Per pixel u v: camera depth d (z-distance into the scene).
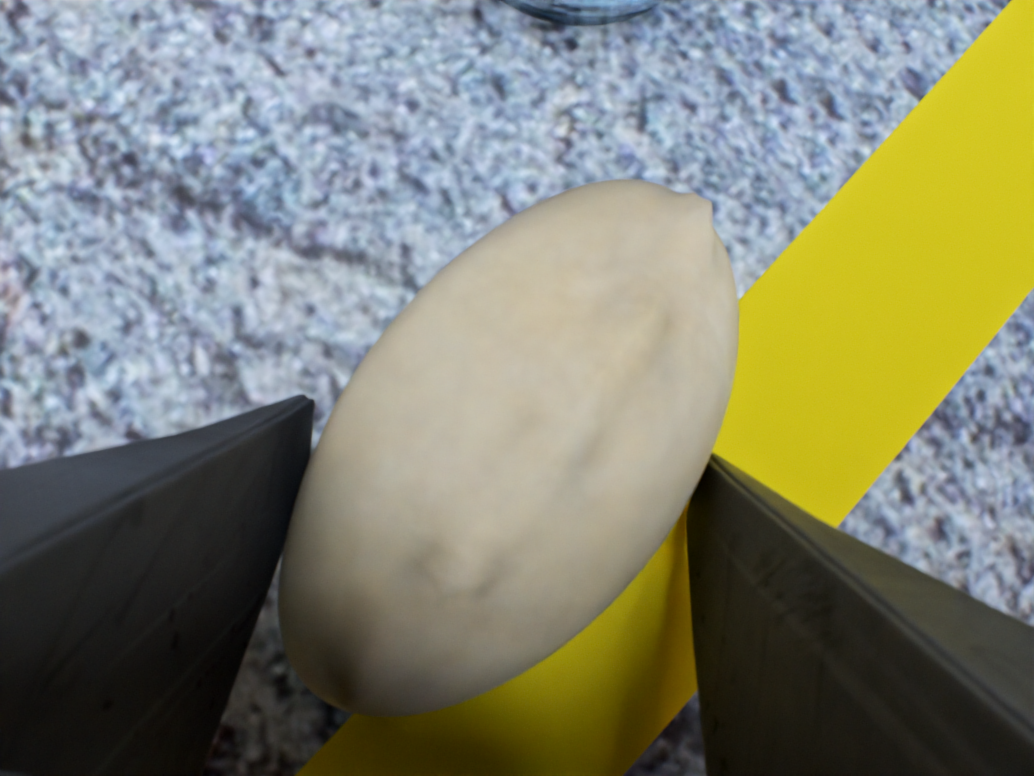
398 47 0.117
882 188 0.121
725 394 0.096
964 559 0.117
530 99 0.118
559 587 0.085
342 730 0.106
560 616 0.087
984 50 0.126
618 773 0.109
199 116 0.113
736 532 0.087
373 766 0.106
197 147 0.113
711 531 0.095
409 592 0.081
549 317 0.084
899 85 0.124
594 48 0.120
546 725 0.108
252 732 0.105
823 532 0.074
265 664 0.106
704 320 0.092
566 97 0.119
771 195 0.120
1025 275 0.122
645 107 0.119
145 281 0.110
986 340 0.120
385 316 0.113
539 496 0.080
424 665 0.086
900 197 0.122
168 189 0.112
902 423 0.118
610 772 0.108
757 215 0.119
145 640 0.063
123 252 0.110
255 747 0.105
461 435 0.081
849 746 0.058
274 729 0.105
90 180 0.111
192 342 0.110
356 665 0.083
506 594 0.083
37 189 0.110
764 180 0.120
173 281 0.110
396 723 0.107
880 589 0.060
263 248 0.112
